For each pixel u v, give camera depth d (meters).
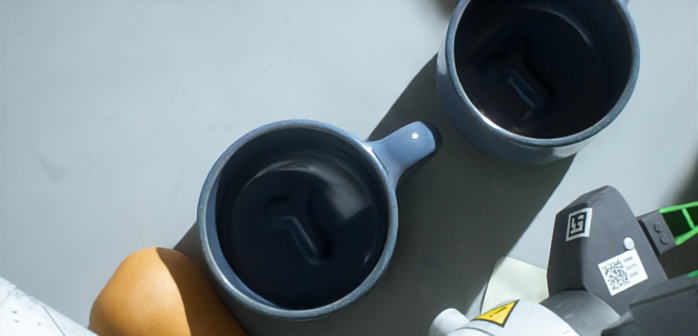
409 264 0.525
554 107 0.528
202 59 0.545
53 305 0.521
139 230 0.528
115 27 0.549
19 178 0.533
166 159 0.535
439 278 0.523
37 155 0.535
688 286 0.325
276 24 0.549
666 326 0.334
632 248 0.402
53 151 0.536
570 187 0.532
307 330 0.519
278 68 0.544
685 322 0.329
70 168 0.534
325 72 0.544
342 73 0.544
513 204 0.531
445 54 0.475
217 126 0.538
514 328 0.358
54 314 0.296
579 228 0.402
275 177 0.518
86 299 0.521
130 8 0.551
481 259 0.525
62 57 0.545
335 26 0.549
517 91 0.531
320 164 0.518
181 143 0.537
